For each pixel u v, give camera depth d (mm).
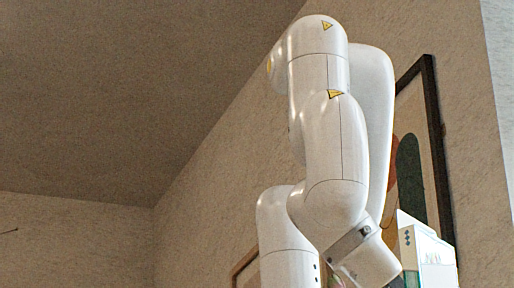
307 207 1479
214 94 4241
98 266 4910
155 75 4123
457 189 2735
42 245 4878
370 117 1677
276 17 3811
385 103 1669
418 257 1384
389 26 3163
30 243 4867
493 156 2606
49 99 4264
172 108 4328
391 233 2990
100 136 4514
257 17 3811
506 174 2550
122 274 4925
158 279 4897
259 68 4064
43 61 4037
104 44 3946
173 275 4710
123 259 4954
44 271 4834
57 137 4518
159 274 4892
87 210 5000
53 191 4935
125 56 4013
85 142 4556
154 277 4954
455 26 2830
